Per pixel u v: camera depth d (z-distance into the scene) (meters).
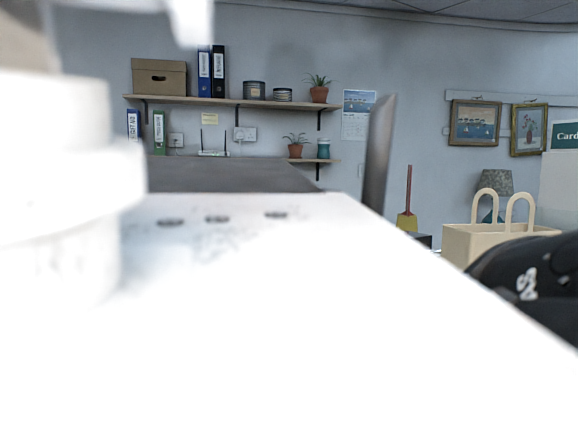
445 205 2.961
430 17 2.736
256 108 2.595
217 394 0.055
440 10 2.668
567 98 3.029
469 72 2.860
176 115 2.503
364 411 0.053
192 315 0.074
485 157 2.975
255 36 2.536
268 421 0.051
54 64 0.086
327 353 0.065
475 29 2.826
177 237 0.115
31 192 0.056
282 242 0.115
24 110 0.059
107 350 0.063
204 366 0.061
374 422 0.052
